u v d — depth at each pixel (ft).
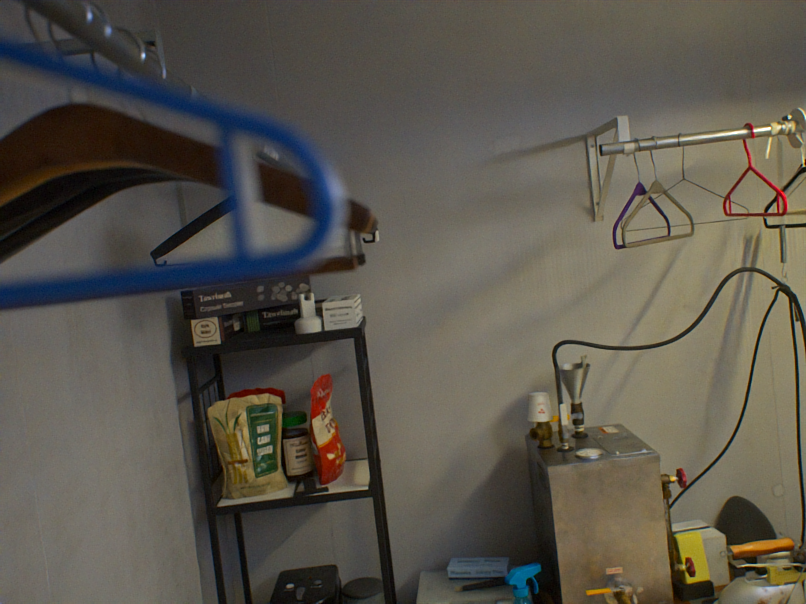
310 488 6.092
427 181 6.898
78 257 4.461
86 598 4.071
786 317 7.032
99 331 4.641
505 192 6.915
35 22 4.272
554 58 6.838
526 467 7.097
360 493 6.042
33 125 1.968
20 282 0.849
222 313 6.104
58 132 1.968
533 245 6.953
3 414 3.450
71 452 4.081
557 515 5.938
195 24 6.773
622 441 6.322
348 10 6.783
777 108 6.897
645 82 6.864
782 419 7.099
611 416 7.075
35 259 3.926
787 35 6.853
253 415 6.173
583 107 6.872
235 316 6.536
